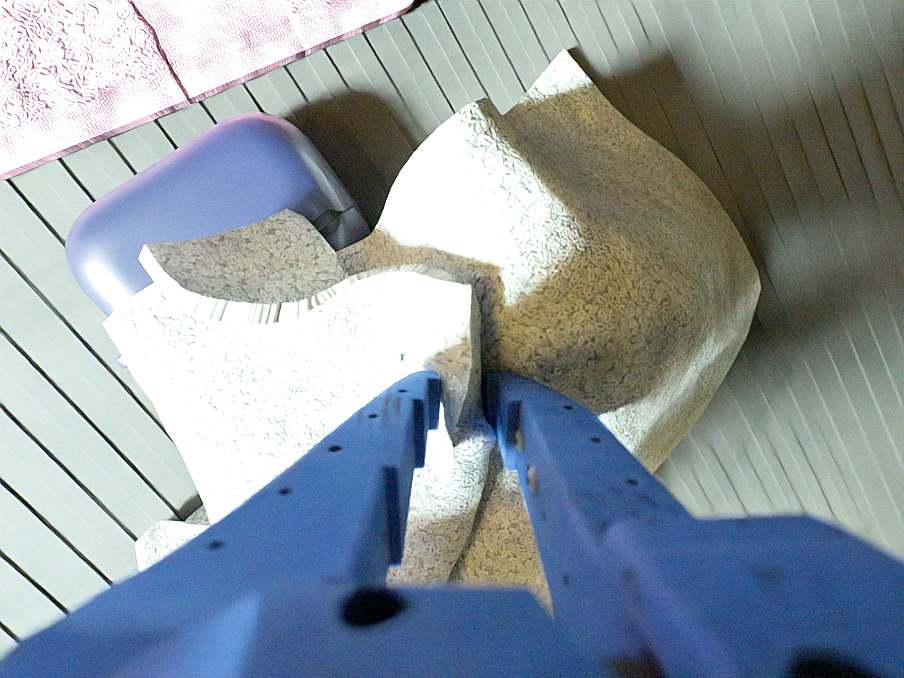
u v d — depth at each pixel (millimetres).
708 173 179
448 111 149
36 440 129
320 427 104
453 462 91
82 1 117
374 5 135
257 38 128
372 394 108
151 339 101
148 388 102
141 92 123
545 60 156
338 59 139
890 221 207
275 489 58
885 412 220
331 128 141
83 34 118
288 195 116
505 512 110
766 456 203
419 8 144
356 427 72
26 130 117
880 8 193
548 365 95
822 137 192
